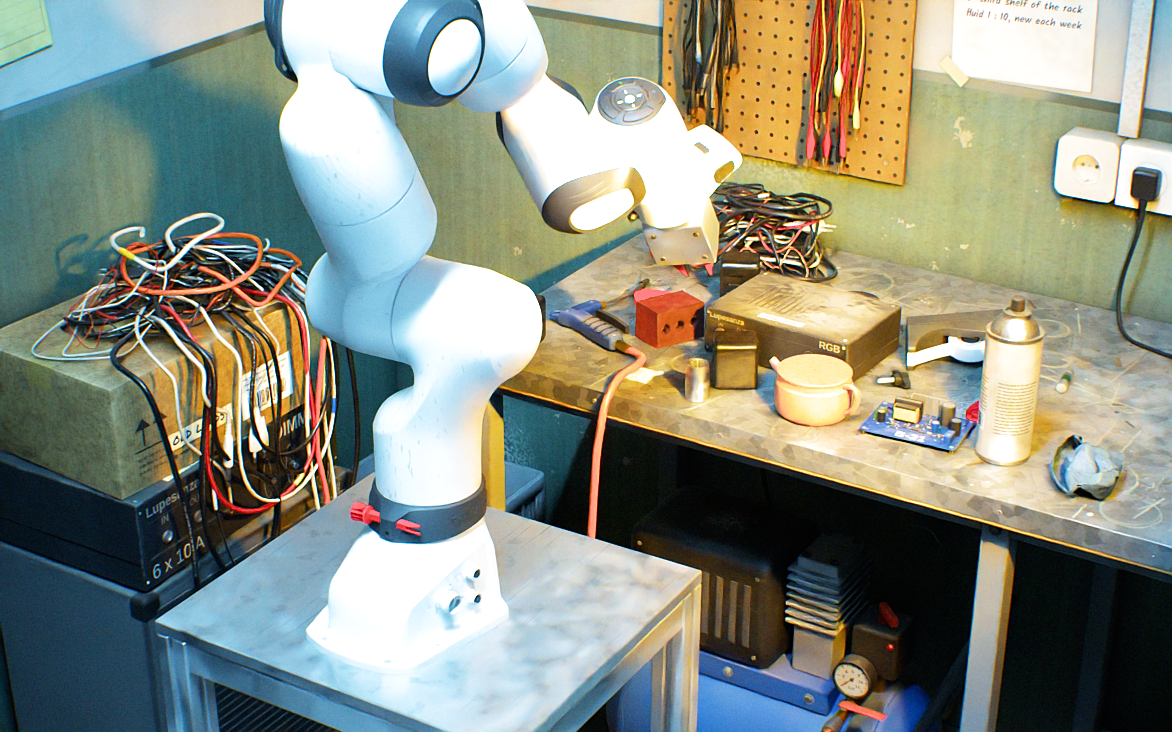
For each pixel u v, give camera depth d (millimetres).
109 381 2400
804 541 2720
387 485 1956
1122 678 2847
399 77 1634
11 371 2486
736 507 2788
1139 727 2862
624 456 3212
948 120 2670
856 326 2420
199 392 2511
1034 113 2597
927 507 2248
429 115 3169
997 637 2258
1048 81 2567
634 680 2829
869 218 2795
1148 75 2492
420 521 1946
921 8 2631
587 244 3091
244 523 2645
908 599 3006
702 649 2778
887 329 2463
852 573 2669
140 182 2755
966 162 2679
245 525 2660
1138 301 2615
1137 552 2080
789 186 2848
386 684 1905
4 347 2493
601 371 2458
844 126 2718
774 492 3071
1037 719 2957
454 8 1635
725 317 2470
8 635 2675
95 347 2458
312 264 3145
